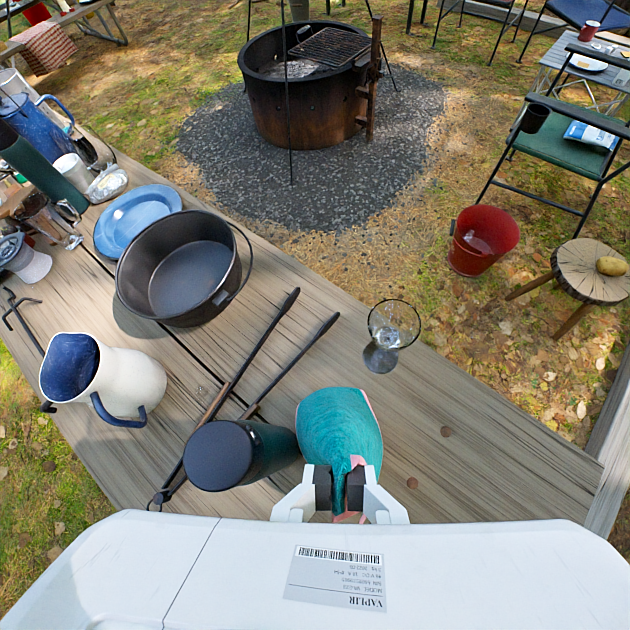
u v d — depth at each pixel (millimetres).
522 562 85
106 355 373
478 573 83
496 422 435
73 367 406
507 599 75
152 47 2760
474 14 2273
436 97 1997
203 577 84
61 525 1095
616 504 913
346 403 306
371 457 233
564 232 1466
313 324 523
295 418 443
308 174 1757
